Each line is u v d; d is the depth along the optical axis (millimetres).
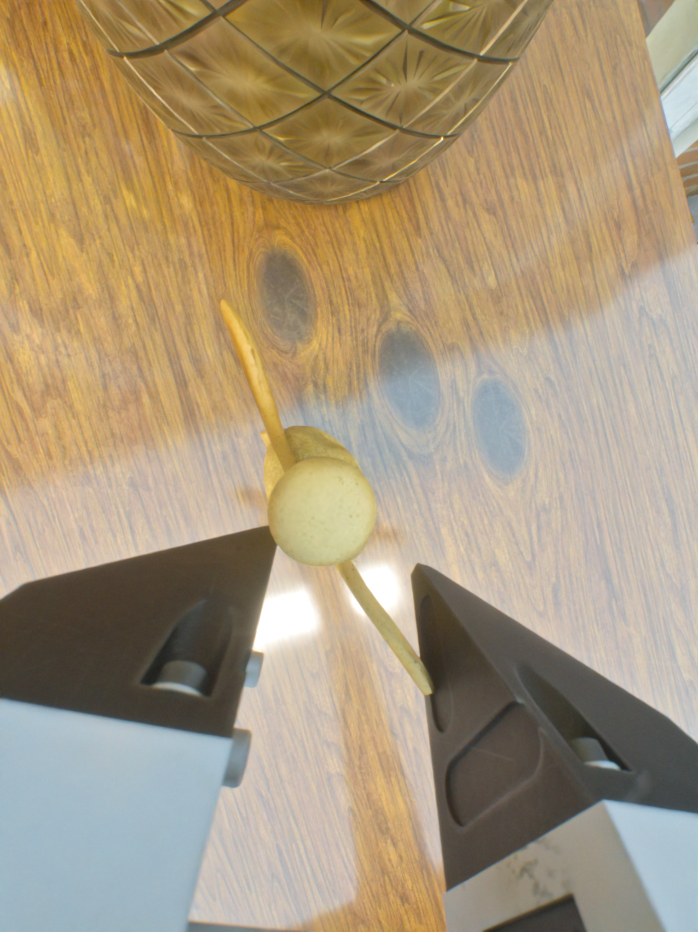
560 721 56
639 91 232
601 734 51
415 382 226
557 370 232
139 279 213
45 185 208
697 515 241
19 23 205
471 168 225
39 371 210
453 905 54
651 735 54
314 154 135
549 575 234
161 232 213
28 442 210
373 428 224
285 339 219
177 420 216
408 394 225
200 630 51
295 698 224
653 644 241
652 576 240
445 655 75
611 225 233
